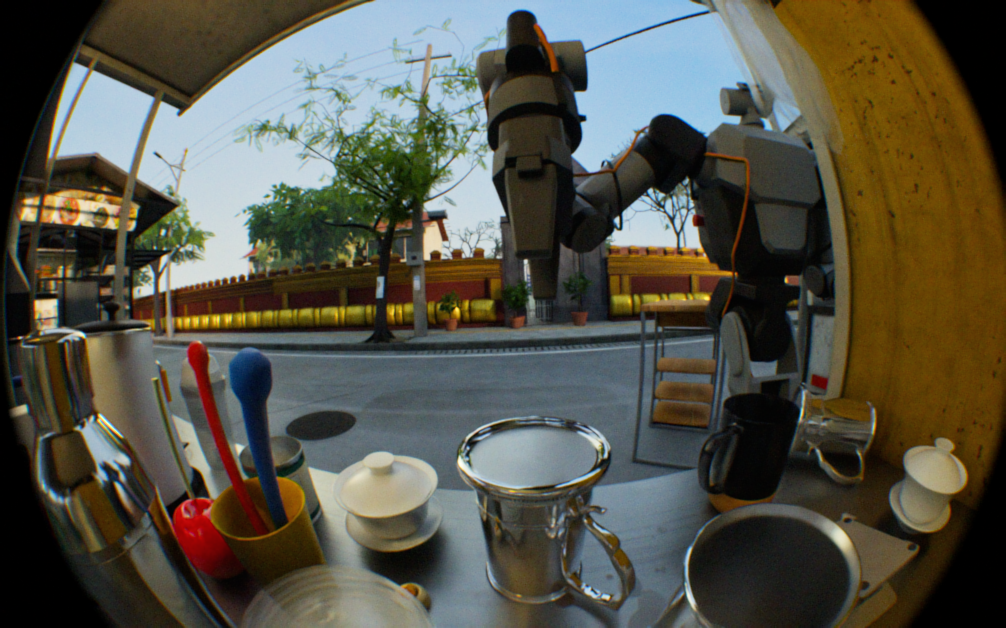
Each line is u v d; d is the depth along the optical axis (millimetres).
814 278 469
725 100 404
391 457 225
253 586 103
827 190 239
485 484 138
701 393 1950
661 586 141
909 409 99
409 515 193
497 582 162
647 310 1537
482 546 214
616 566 125
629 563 127
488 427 214
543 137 168
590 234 446
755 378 438
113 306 102
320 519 219
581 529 153
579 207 433
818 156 237
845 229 220
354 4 387
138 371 121
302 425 2093
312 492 224
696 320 1838
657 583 145
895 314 141
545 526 139
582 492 134
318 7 370
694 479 271
